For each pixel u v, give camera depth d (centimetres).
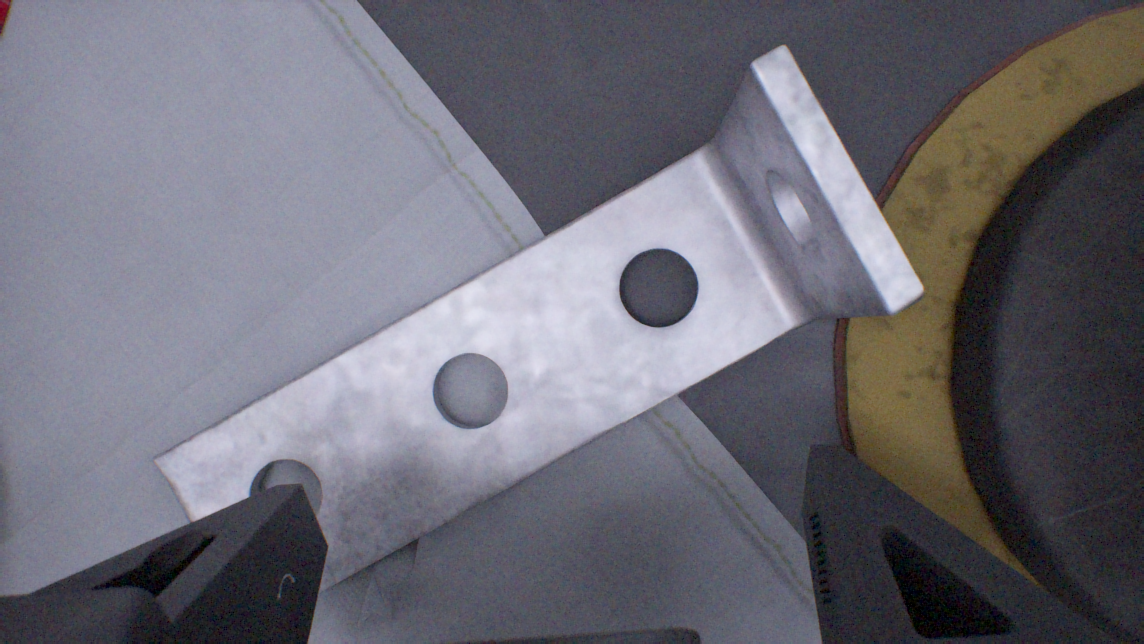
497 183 18.3
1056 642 10.3
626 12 18.2
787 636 18.0
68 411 18.7
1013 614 10.6
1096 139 14.9
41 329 18.7
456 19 18.4
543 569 18.3
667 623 18.1
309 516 13.8
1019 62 17.4
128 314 18.6
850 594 11.5
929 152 17.4
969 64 17.9
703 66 18.1
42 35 18.7
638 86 18.2
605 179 18.2
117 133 18.6
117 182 18.6
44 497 18.7
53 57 18.7
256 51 18.5
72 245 18.7
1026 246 14.9
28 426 18.8
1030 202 15.3
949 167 17.1
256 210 18.5
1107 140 14.8
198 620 10.0
